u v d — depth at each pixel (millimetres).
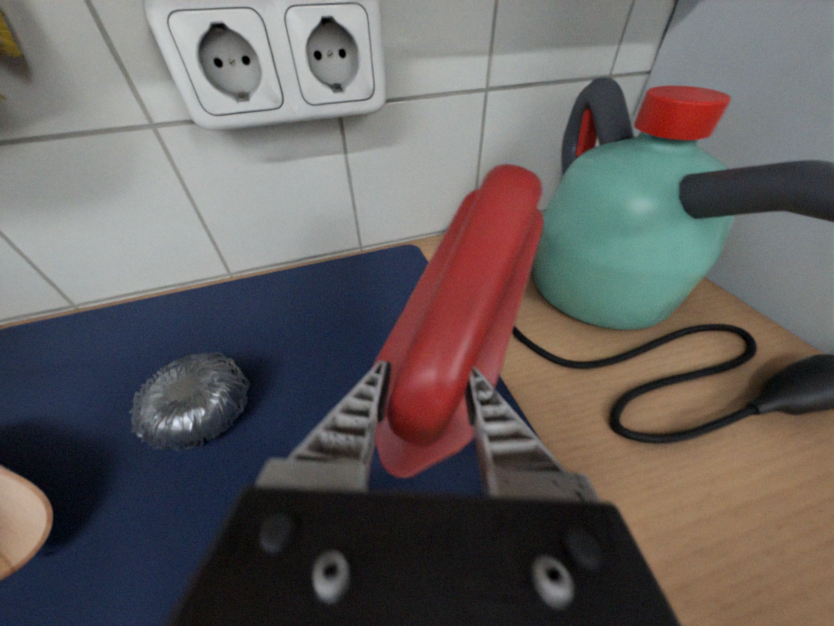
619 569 63
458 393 124
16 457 232
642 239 241
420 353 125
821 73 259
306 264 389
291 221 361
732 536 193
